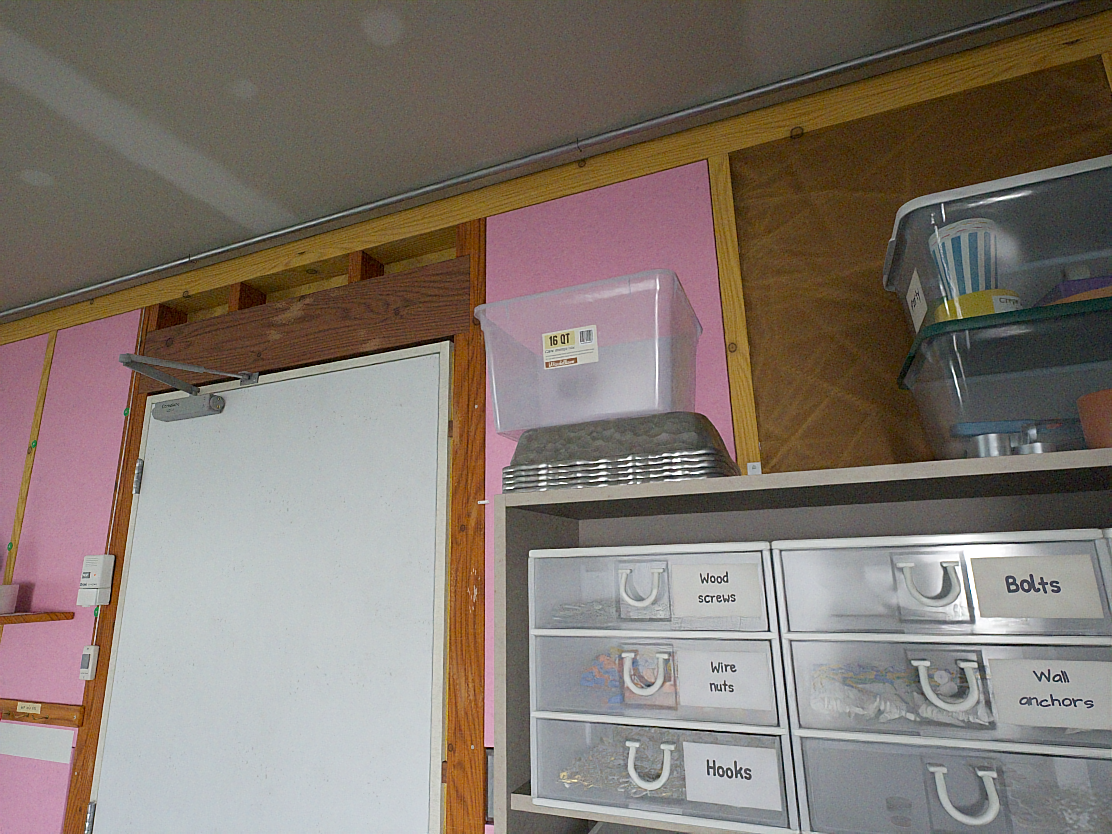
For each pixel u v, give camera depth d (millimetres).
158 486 1584
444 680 1169
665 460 789
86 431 1752
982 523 881
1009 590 601
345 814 1181
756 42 1018
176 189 1365
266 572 1385
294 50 1012
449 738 1134
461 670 1154
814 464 1011
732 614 693
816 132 1123
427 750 1145
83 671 1519
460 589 1191
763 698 663
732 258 1122
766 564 690
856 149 1093
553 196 1304
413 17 957
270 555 1391
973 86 1025
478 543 1196
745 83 1104
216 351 1611
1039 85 999
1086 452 617
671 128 1213
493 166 1297
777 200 1128
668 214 1192
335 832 1181
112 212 1445
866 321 1025
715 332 1106
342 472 1363
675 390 875
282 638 1328
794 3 949
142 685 1456
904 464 677
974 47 1039
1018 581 600
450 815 1102
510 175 1345
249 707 1323
